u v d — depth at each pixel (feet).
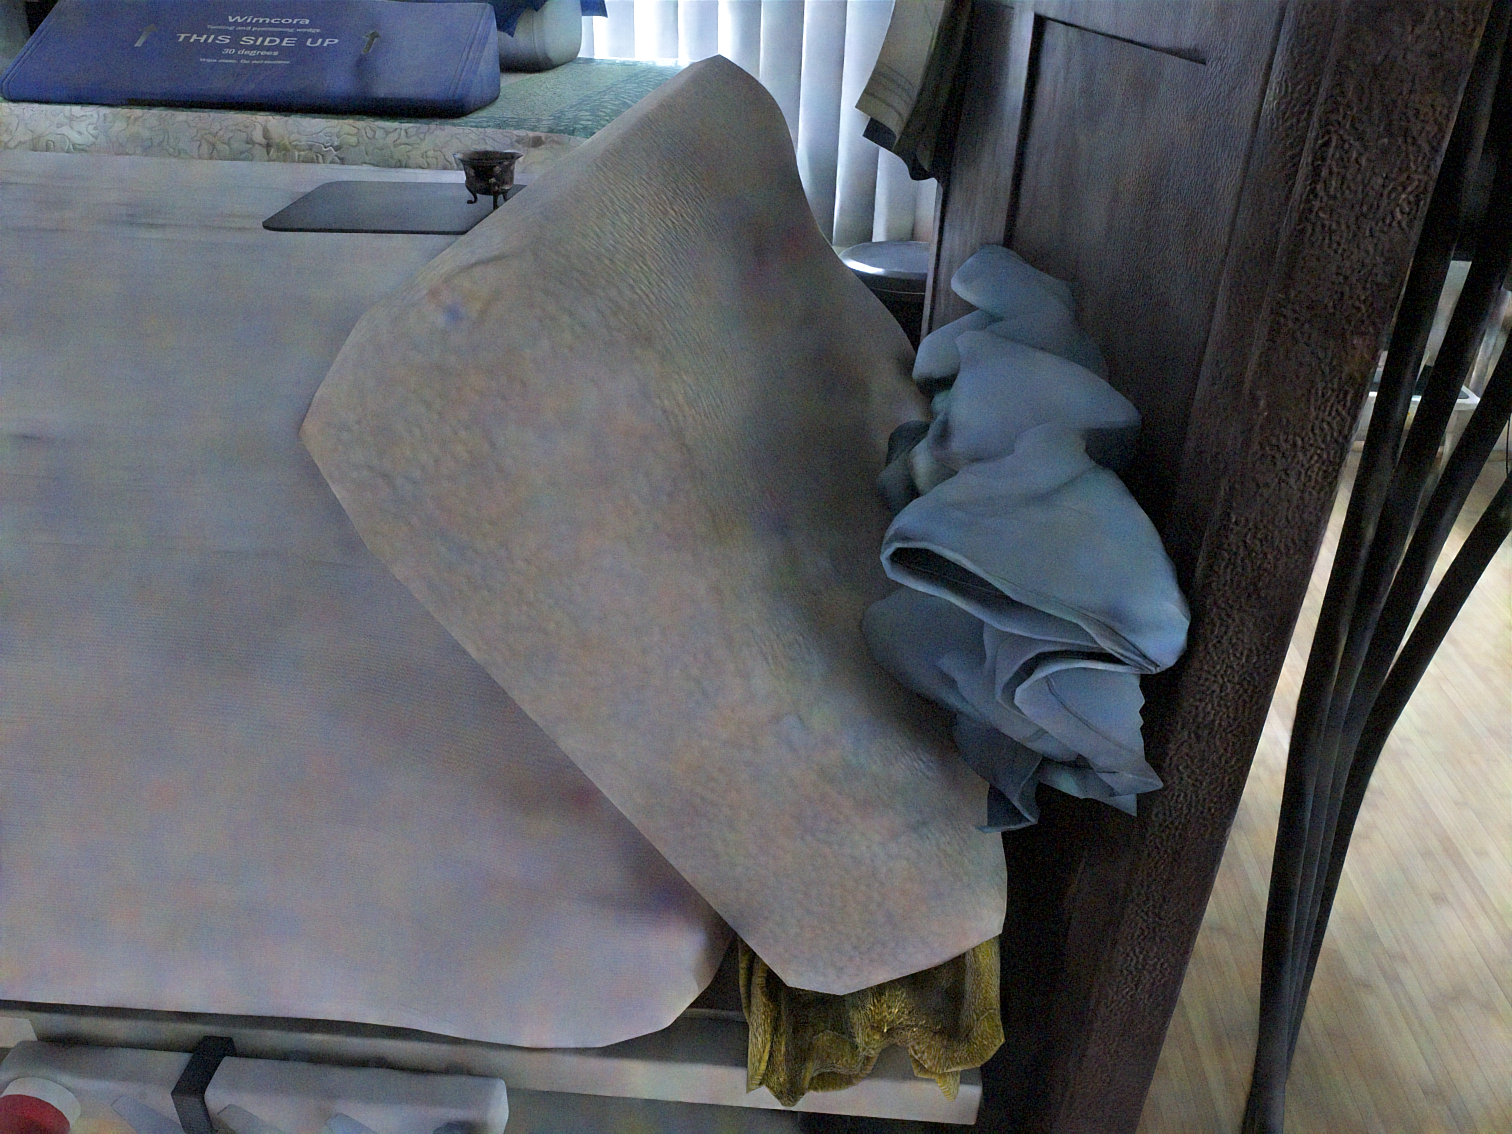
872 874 1.081
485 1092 1.548
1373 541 1.291
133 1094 1.542
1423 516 1.302
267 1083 1.550
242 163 3.699
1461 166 1.091
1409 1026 3.441
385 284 2.447
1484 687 5.104
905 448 1.654
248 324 2.172
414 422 0.894
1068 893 1.460
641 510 0.899
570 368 0.859
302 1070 1.570
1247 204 0.986
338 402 0.930
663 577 0.929
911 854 1.074
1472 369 7.277
